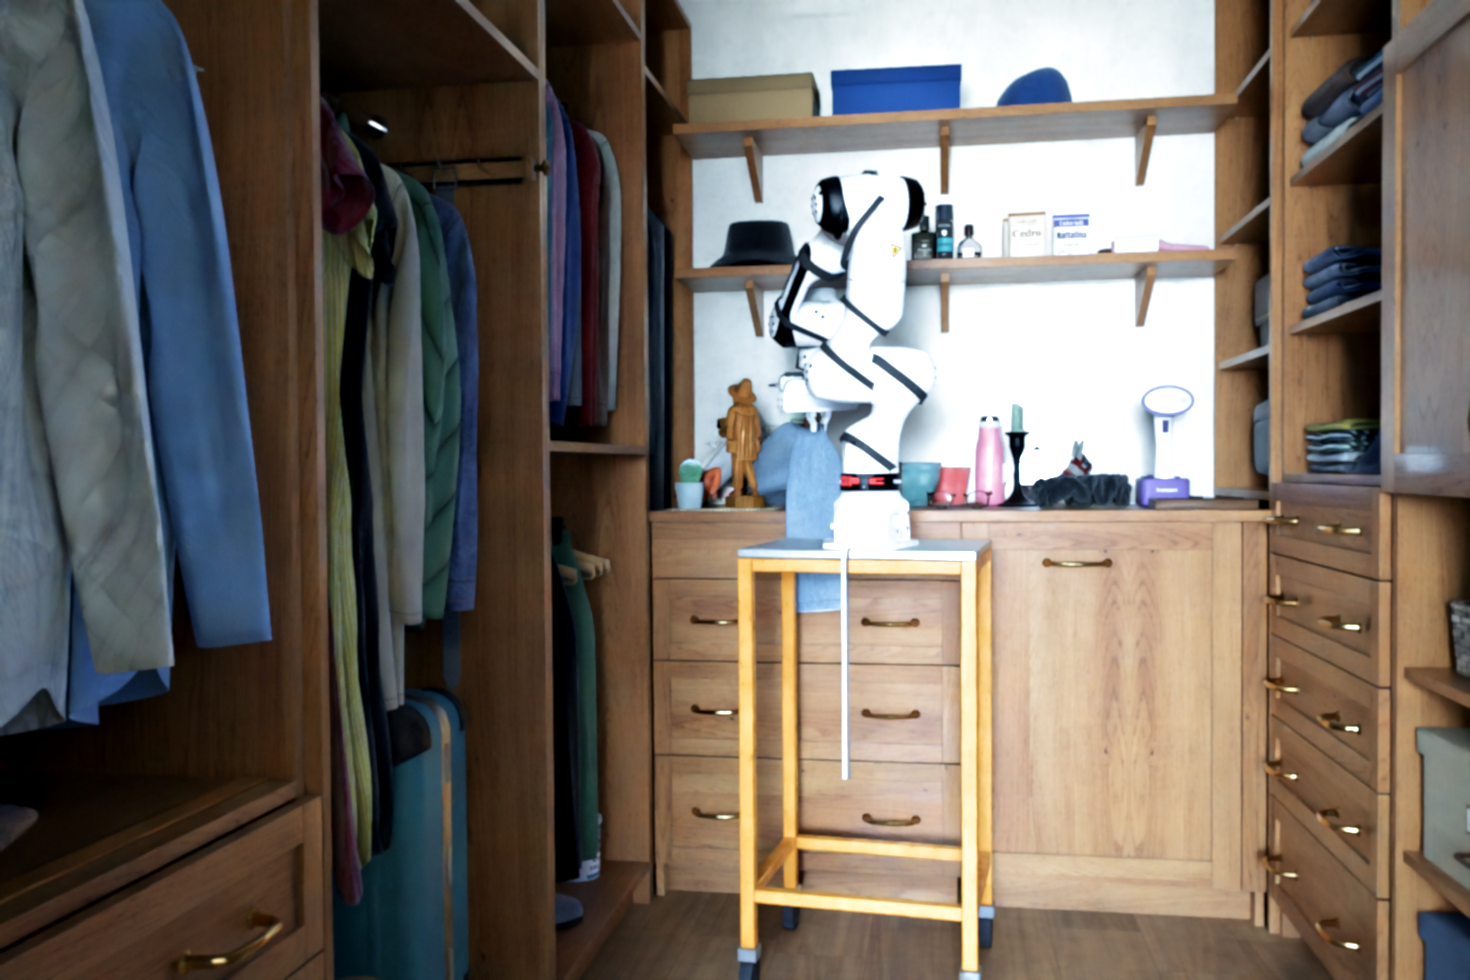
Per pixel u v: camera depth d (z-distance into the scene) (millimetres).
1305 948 2588
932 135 3185
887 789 2833
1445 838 1867
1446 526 1959
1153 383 3232
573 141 2613
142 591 1038
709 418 3432
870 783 2839
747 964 2368
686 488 2907
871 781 2838
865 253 2333
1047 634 2764
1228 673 2693
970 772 2250
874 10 3327
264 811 1283
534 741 2139
